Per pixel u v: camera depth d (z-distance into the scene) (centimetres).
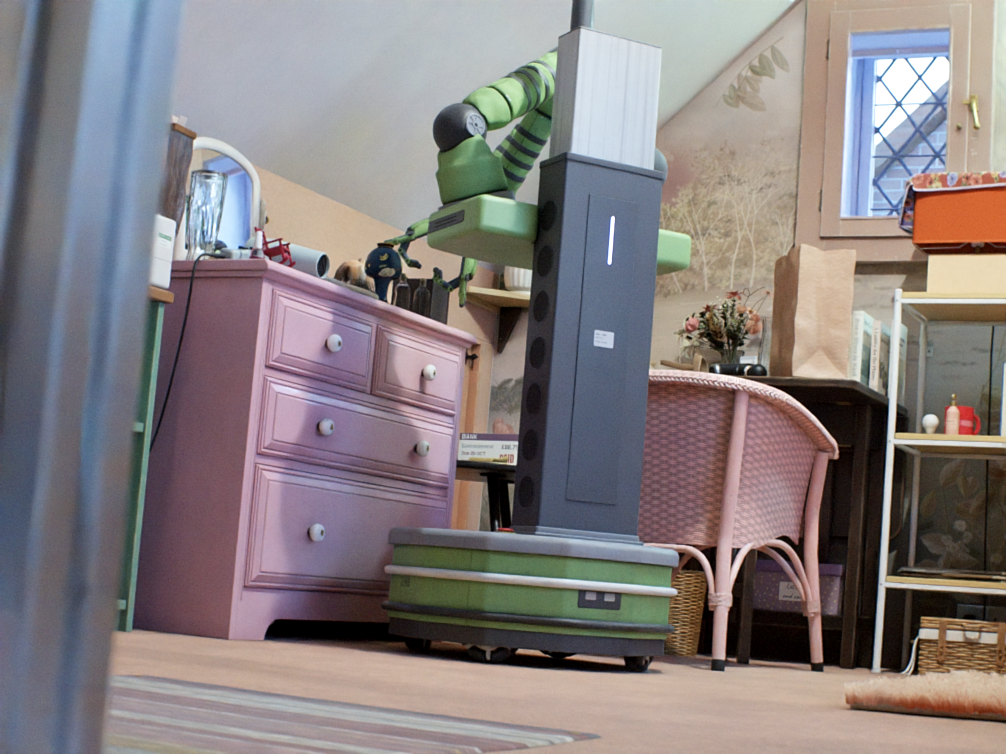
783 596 476.8
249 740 148.3
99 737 46.0
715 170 534.4
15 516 43.8
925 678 322.6
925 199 464.1
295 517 358.5
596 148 356.1
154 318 339.6
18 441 44.1
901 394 489.8
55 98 45.3
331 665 283.9
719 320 504.9
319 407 366.3
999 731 243.1
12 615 42.9
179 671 234.3
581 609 337.0
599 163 354.0
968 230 457.1
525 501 347.2
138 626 350.4
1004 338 486.5
